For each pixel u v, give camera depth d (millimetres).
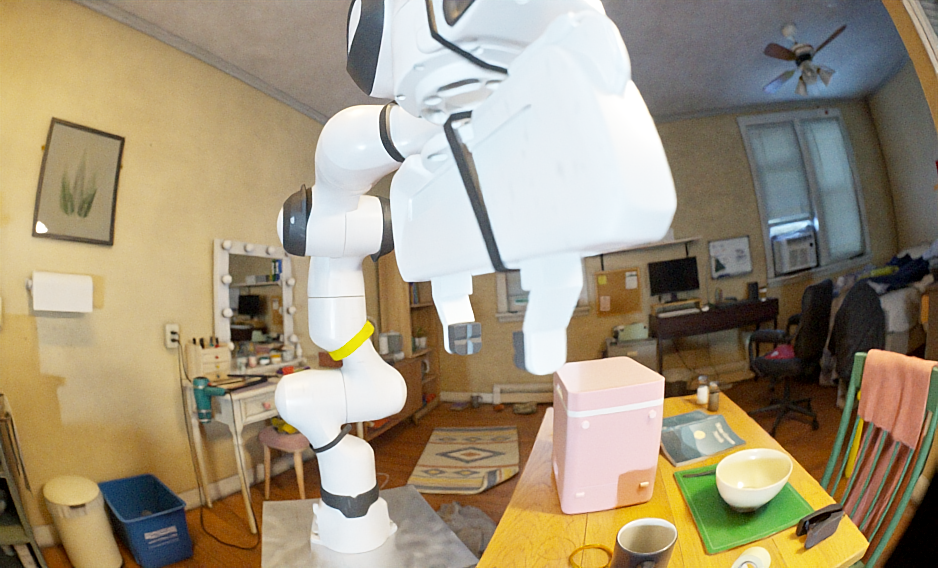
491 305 3615
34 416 893
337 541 561
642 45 1924
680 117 2827
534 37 149
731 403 680
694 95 2436
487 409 3260
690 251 2703
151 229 1615
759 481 297
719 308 2163
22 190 1014
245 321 1990
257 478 1865
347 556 535
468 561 499
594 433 486
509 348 3461
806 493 198
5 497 494
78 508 721
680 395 2226
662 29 1718
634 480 444
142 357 1458
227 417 1416
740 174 2473
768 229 2261
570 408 515
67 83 1195
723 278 2494
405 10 184
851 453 427
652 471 437
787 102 2116
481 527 1291
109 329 1333
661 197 95
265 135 2417
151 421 1410
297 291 2522
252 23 1767
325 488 605
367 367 646
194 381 1378
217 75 2062
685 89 2369
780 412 1204
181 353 1660
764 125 2327
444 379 3740
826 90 1656
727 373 2282
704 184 2678
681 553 265
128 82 1510
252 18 1727
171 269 1694
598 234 97
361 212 610
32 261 1040
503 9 131
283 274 2309
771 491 229
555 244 115
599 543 367
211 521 1342
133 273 1496
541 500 544
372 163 469
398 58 189
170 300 1661
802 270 1993
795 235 2101
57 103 1157
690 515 339
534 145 124
